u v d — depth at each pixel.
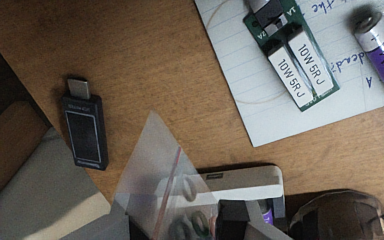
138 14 0.182
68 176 0.873
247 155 0.244
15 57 0.207
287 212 0.283
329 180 0.253
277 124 0.220
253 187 0.232
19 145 1.007
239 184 0.237
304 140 0.230
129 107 0.224
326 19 0.173
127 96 0.219
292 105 0.210
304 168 0.247
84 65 0.206
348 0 0.166
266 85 0.202
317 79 0.186
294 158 0.241
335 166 0.243
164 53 0.196
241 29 0.181
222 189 0.238
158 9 0.179
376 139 0.223
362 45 0.171
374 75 0.191
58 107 0.230
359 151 0.232
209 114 0.222
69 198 0.794
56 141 1.064
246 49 0.188
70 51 0.201
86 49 0.199
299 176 0.253
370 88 0.197
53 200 0.811
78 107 0.215
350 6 0.168
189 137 0.237
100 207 0.727
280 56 0.179
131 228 0.109
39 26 0.192
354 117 0.213
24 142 1.026
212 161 0.251
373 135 0.221
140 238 0.112
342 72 0.192
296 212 0.282
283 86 0.201
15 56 0.206
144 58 0.199
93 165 0.251
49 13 0.186
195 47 0.192
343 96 0.202
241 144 0.237
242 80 0.201
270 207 0.246
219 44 0.187
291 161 0.244
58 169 0.920
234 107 0.217
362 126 0.217
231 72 0.198
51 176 0.904
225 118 0.223
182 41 0.190
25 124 1.038
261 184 0.232
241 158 0.246
